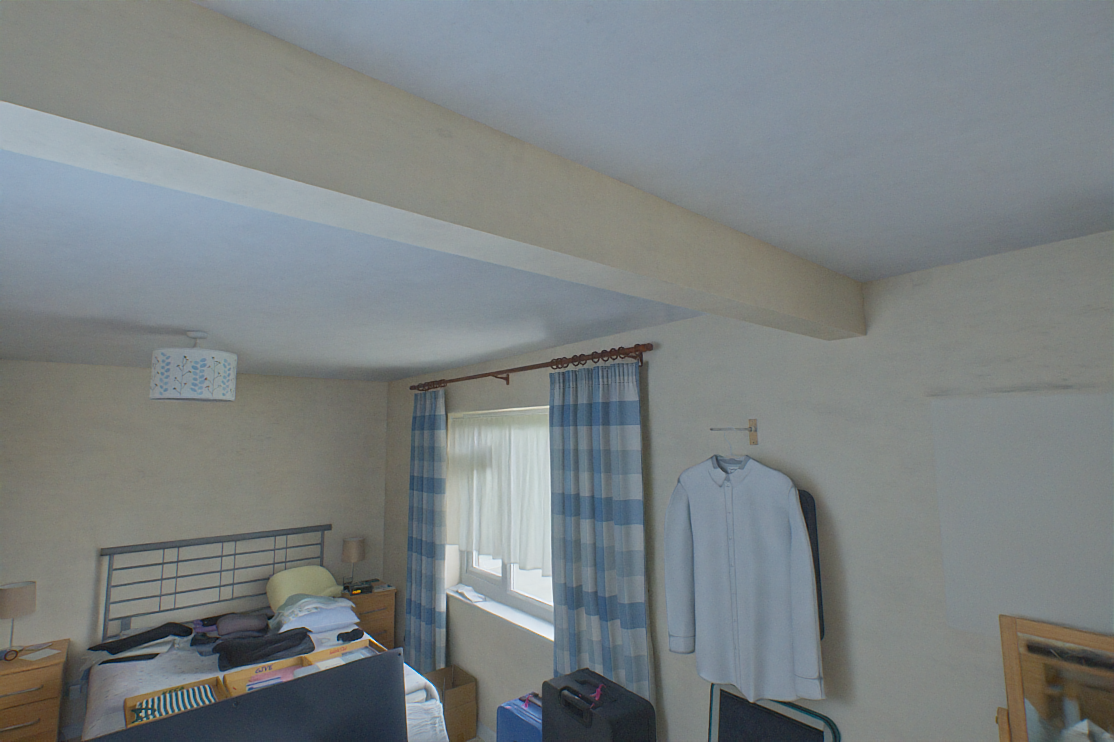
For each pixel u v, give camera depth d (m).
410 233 0.846
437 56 0.708
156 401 3.787
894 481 1.673
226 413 4.048
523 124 0.864
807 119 0.857
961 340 1.564
